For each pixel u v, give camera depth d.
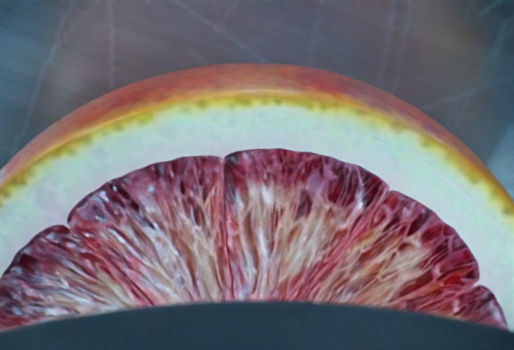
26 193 0.133
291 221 0.136
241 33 0.165
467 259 0.140
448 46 0.164
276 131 0.131
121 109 0.132
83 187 0.133
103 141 0.131
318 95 0.130
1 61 0.168
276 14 0.163
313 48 0.165
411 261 0.139
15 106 0.170
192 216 0.136
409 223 0.137
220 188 0.134
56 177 0.133
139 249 0.137
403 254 0.139
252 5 0.163
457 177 0.135
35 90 0.169
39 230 0.135
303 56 0.166
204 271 0.139
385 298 0.141
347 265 0.139
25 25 0.165
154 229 0.136
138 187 0.134
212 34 0.165
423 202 0.136
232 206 0.135
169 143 0.131
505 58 0.164
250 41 0.165
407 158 0.133
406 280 0.140
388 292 0.141
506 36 0.163
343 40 0.164
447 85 0.166
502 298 0.142
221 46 0.165
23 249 0.136
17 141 0.173
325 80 0.135
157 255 0.138
